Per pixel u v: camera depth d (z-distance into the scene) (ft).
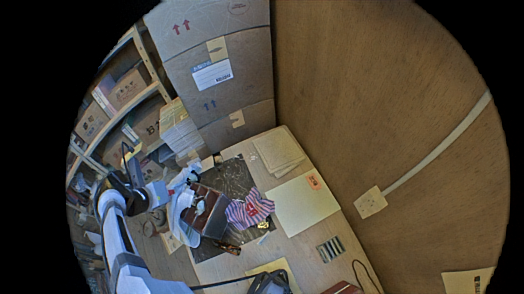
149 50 1.734
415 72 0.396
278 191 1.804
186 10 0.453
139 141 2.787
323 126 1.382
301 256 1.559
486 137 0.206
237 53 1.109
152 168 3.842
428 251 0.694
